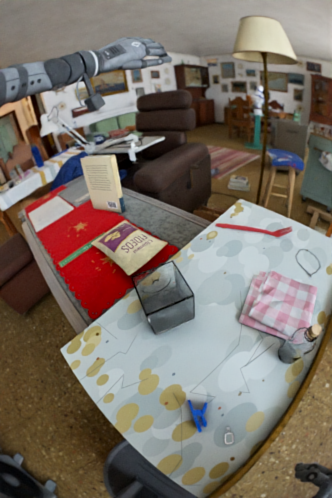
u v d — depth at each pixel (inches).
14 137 215.64
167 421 8.35
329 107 98.52
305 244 16.19
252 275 14.78
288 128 70.09
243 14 41.42
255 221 19.50
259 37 19.51
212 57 147.51
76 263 23.62
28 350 38.12
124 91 131.81
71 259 24.13
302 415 21.62
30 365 35.20
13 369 34.01
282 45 18.97
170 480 13.69
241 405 8.38
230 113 128.44
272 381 8.96
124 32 68.06
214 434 7.42
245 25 19.18
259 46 21.00
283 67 108.27
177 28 70.46
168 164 40.39
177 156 43.42
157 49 9.56
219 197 75.09
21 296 42.69
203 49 124.69
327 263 14.14
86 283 21.04
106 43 81.19
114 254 21.50
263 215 20.09
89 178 28.48
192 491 4.82
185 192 49.13
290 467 14.36
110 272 21.80
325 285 12.69
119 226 25.24
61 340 40.13
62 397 30.14
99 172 26.88
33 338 40.62
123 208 30.35
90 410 28.42
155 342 12.09
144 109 55.42
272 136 84.02
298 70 99.99
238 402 8.55
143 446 7.29
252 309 12.41
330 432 16.40
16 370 33.91
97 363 11.31
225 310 13.05
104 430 25.46
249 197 73.06
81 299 19.49
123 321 13.47
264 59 26.33
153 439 7.59
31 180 48.48
